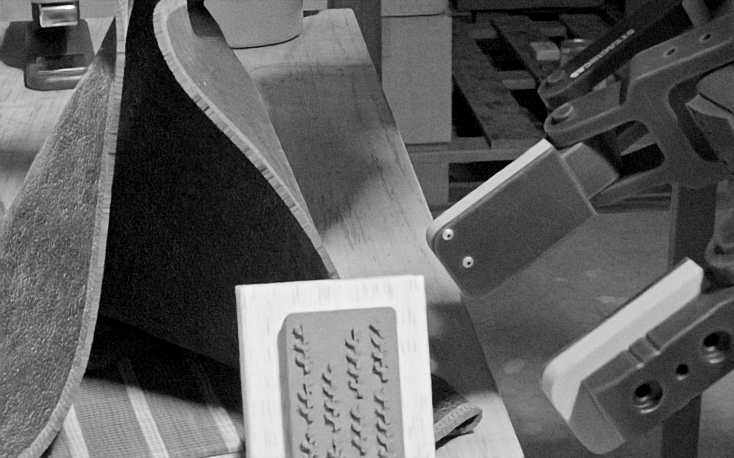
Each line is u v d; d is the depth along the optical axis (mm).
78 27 858
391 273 509
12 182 612
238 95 363
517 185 345
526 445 1911
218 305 405
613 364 275
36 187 402
